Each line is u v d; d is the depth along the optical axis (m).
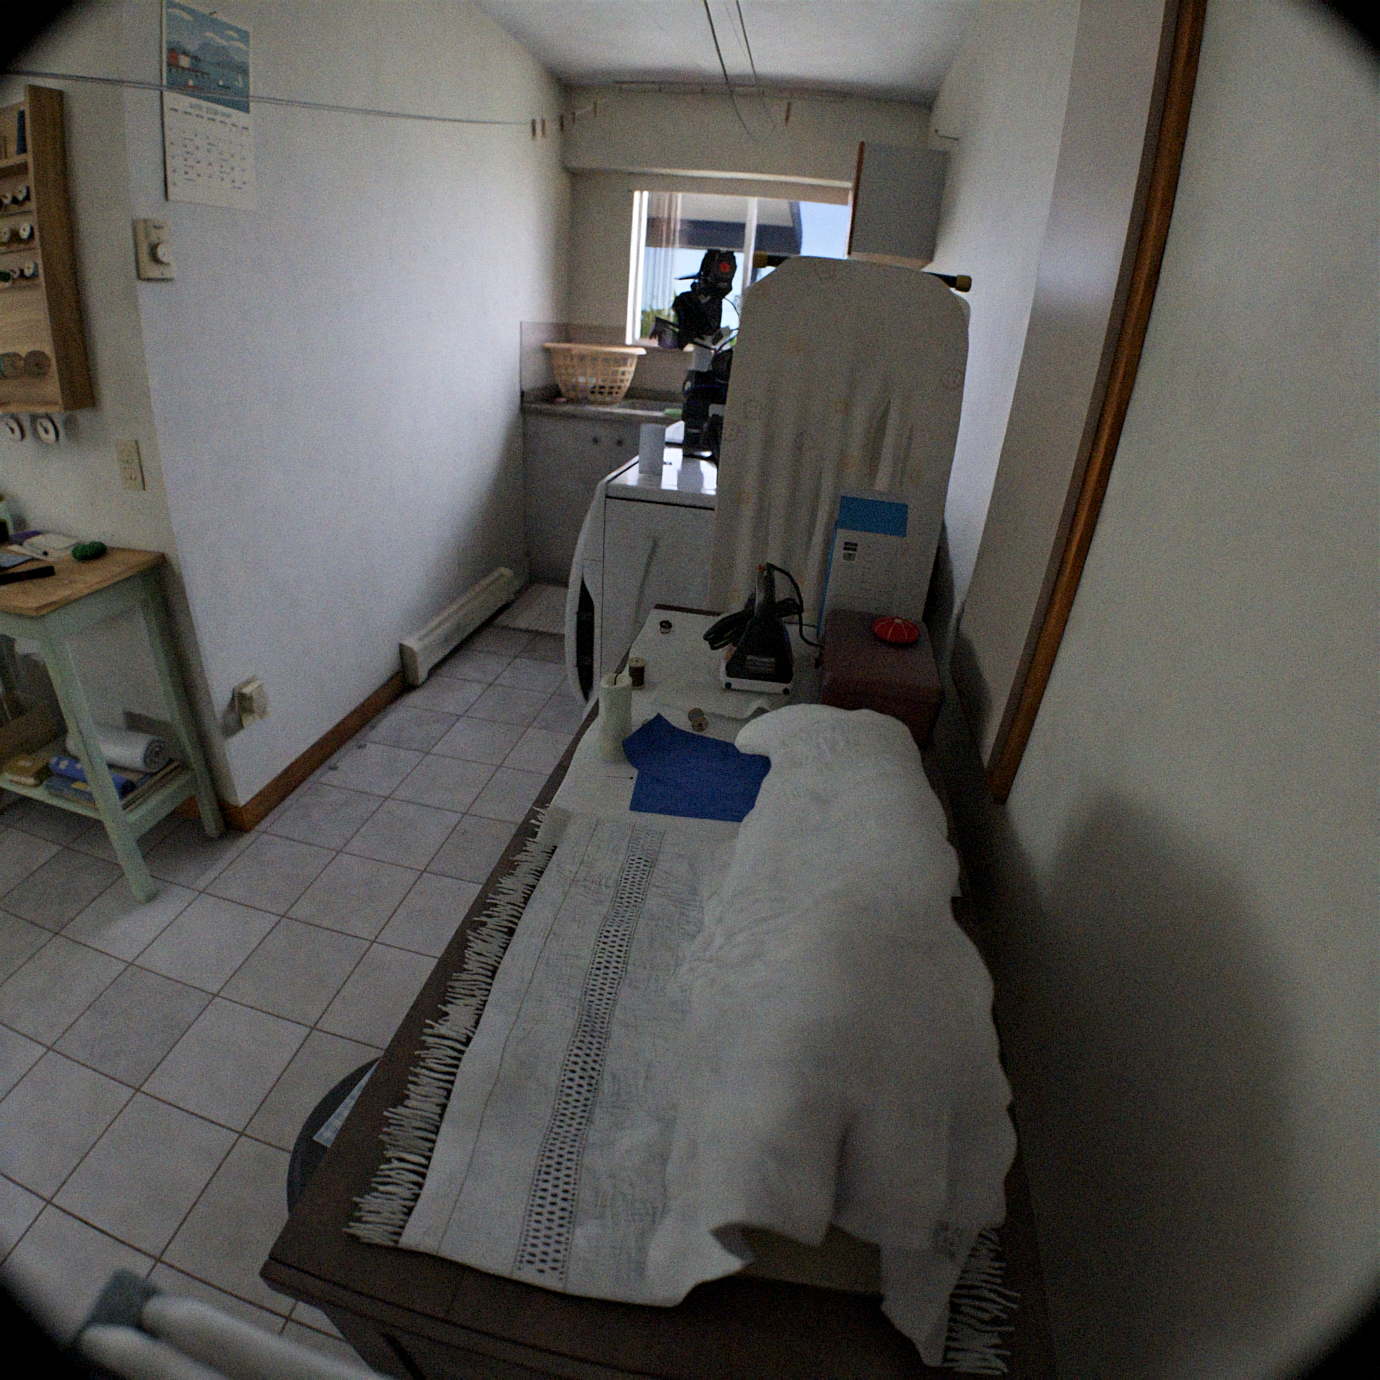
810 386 1.376
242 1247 0.932
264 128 1.397
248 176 1.393
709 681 1.203
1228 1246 0.369
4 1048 1.128
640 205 3.385
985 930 0.997
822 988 0.362
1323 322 0.418
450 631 2.775
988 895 1.013
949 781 1.345
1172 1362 0.376
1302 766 0.414
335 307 1.829
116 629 1.592
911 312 1.290
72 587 1.247
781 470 1.448
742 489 1.478
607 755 0.968
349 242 1.818
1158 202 0.649
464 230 2.420
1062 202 0.917
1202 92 0.574
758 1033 0.364
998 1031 0.623
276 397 1.680
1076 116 0.861
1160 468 0.664
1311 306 0.431
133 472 1.379
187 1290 0.853
